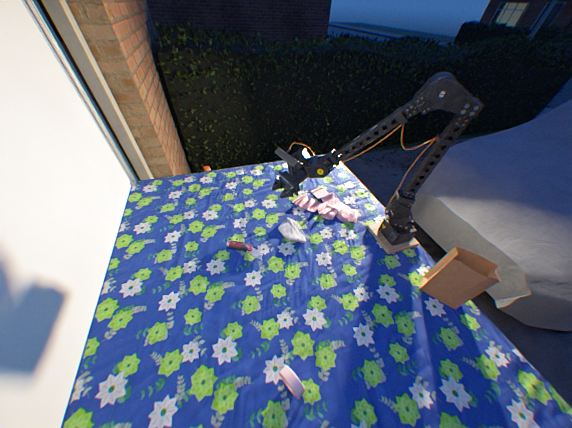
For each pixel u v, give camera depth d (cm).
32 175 53.8
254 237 88.2
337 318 66.7
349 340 62.4
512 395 54.8
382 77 257.5
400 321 66.7
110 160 93.5
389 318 67.3
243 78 212.8
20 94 55.2
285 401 52.4
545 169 145.5
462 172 157.1
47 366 47.7
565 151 155.1
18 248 46.7
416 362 59.2
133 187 108.2
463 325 66.6
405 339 63.2
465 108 51.2
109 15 106.4
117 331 61.9
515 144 166.4
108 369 55.6
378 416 51.1
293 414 50.8
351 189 113.6
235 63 204.3
